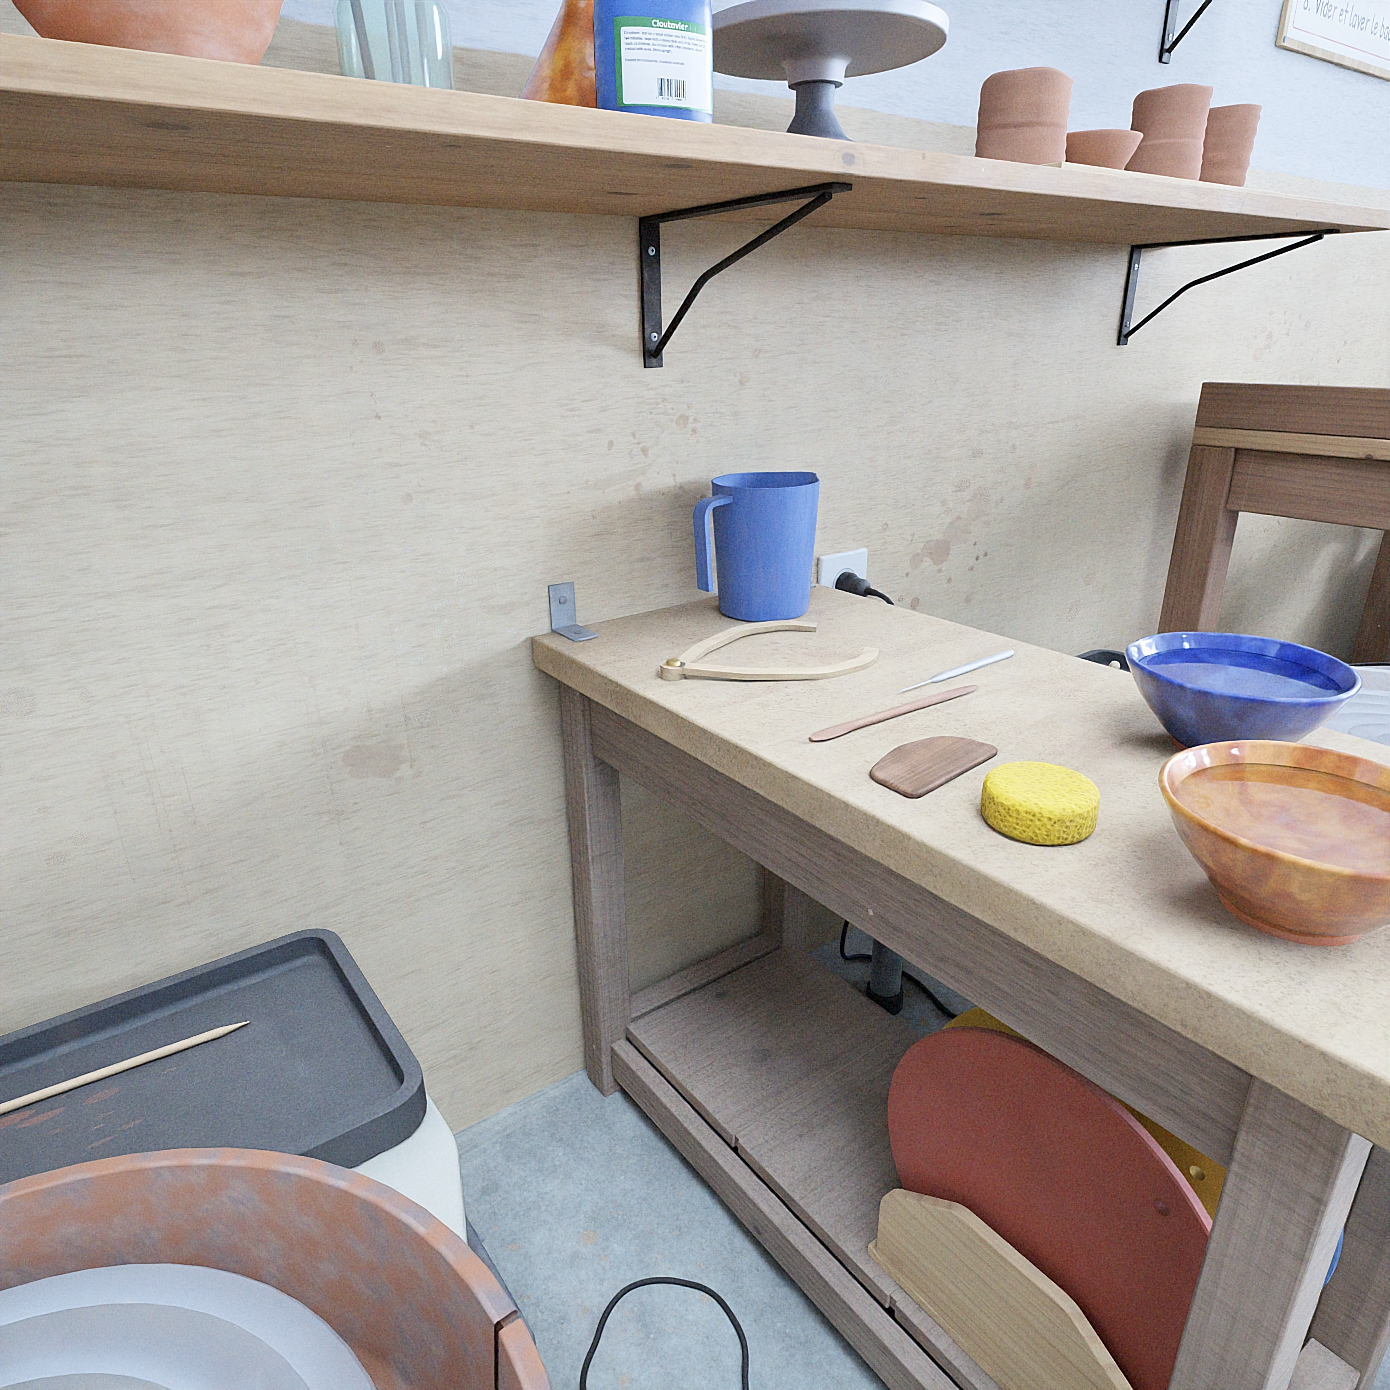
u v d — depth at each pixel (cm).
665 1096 106.6
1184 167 108.8
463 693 95.6
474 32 78.0
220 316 73.3
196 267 71.4
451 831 99.5
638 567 103.7
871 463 120.3
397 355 82.0
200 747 82.0
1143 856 55.7
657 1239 98.8
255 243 73.3
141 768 79.6
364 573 85.9
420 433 85.2
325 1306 49.0
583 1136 111.6
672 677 84.4
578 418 94.0
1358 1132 40.5
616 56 61.1
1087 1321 67.0
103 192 66.9
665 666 84.6
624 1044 114.4
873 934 68.9
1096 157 102.2
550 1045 117.2
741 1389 84.7
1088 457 148.3
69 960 80.8
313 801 89.5
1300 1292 46.9
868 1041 111.5
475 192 73.0
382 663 89.5
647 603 105.9
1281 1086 42.9
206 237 71.3
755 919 133.6
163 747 80.2
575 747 100.1
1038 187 80.2
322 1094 66.2
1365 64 160.6
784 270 103.5
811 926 141.8
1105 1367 65.4
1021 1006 58.8
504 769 101.2
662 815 116.9
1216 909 50.6
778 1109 102.3
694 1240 98.6
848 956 140.4
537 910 109.6
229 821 85.4
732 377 103.6
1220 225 111.6
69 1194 46.9
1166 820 59.6
